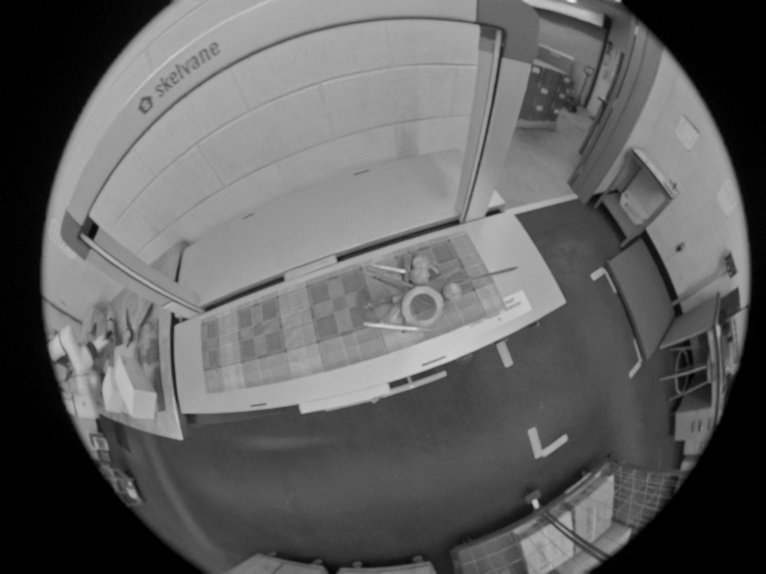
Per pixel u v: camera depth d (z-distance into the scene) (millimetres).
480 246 507
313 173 688
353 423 1021
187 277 539
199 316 476
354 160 701
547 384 1010
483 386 1060
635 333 995
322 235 550
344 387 396
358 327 445
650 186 1027
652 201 1067
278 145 541
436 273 484
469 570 340
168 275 554
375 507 774
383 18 120
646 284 1085
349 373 408
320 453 940
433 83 503
